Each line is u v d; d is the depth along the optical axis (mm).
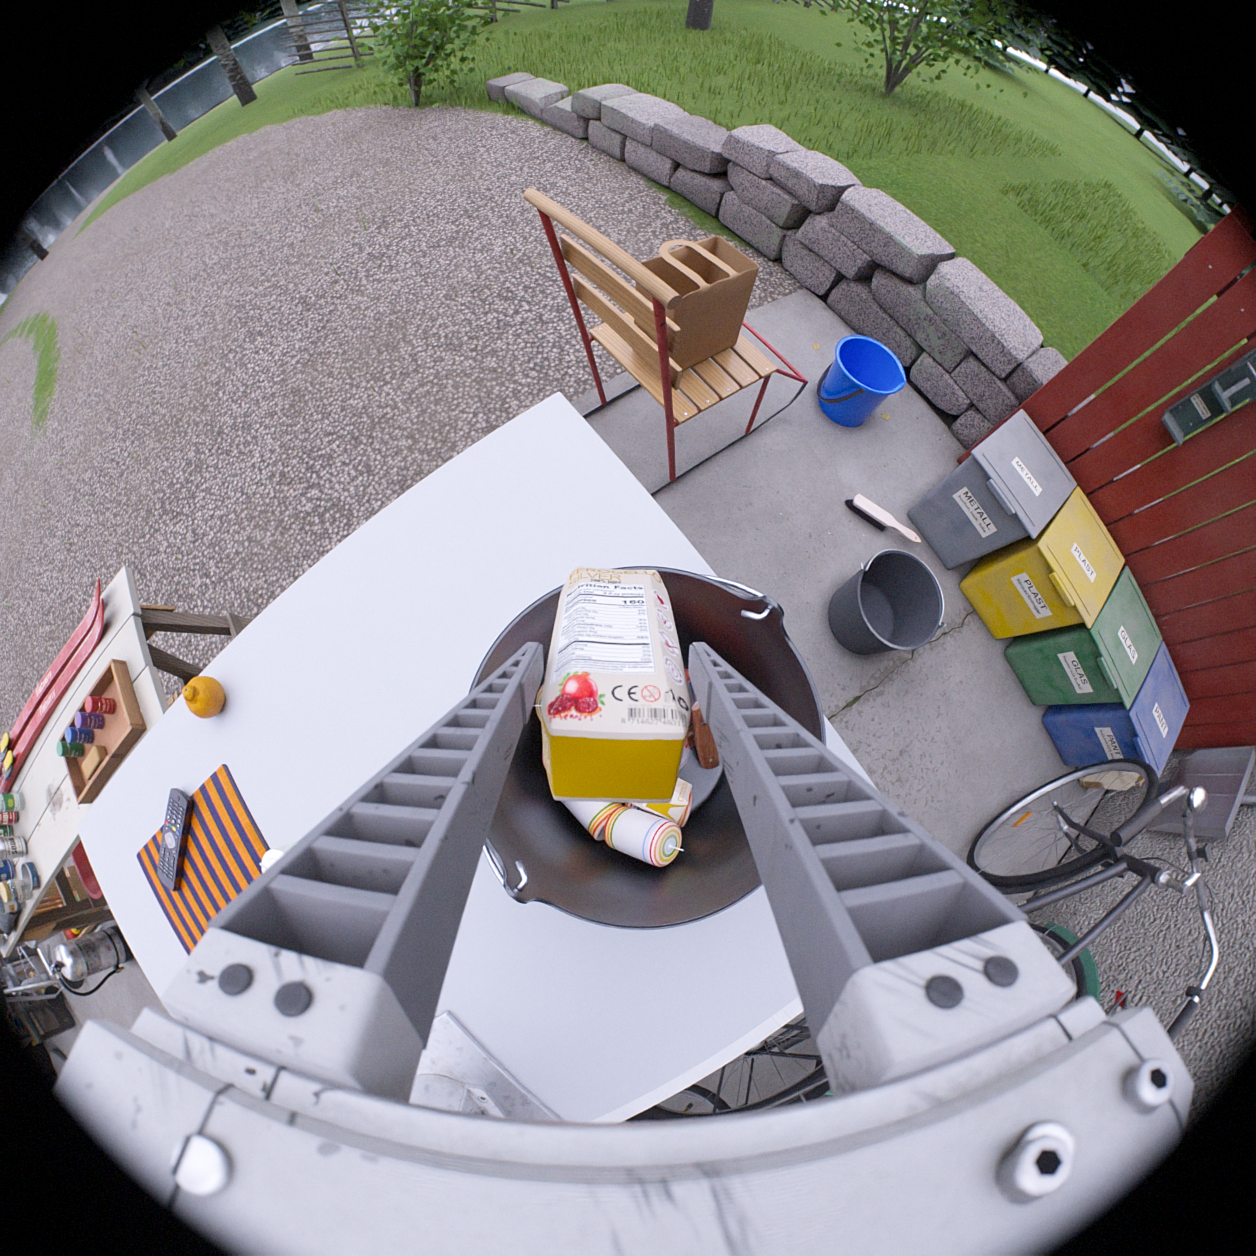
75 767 632
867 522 1597
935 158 1509
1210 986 464
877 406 1526
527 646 150
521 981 571
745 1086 1230
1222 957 490
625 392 1635
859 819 69
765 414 1658
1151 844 1043
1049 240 1445
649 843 484
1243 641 768
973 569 1555
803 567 1556
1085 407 995
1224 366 504
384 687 637
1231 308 396
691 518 1571
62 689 663
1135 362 1314
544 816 532
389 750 622
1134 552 1180
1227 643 834
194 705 556
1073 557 1104
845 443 1652
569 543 683
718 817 559
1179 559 924
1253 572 667
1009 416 1281
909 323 1500
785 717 102
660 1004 572
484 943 580
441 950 55
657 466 1601
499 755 98
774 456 1626
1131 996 680
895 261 1339
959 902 51
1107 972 823
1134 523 1038
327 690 632
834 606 1468
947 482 1330
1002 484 1130
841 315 1755
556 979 574
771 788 76
